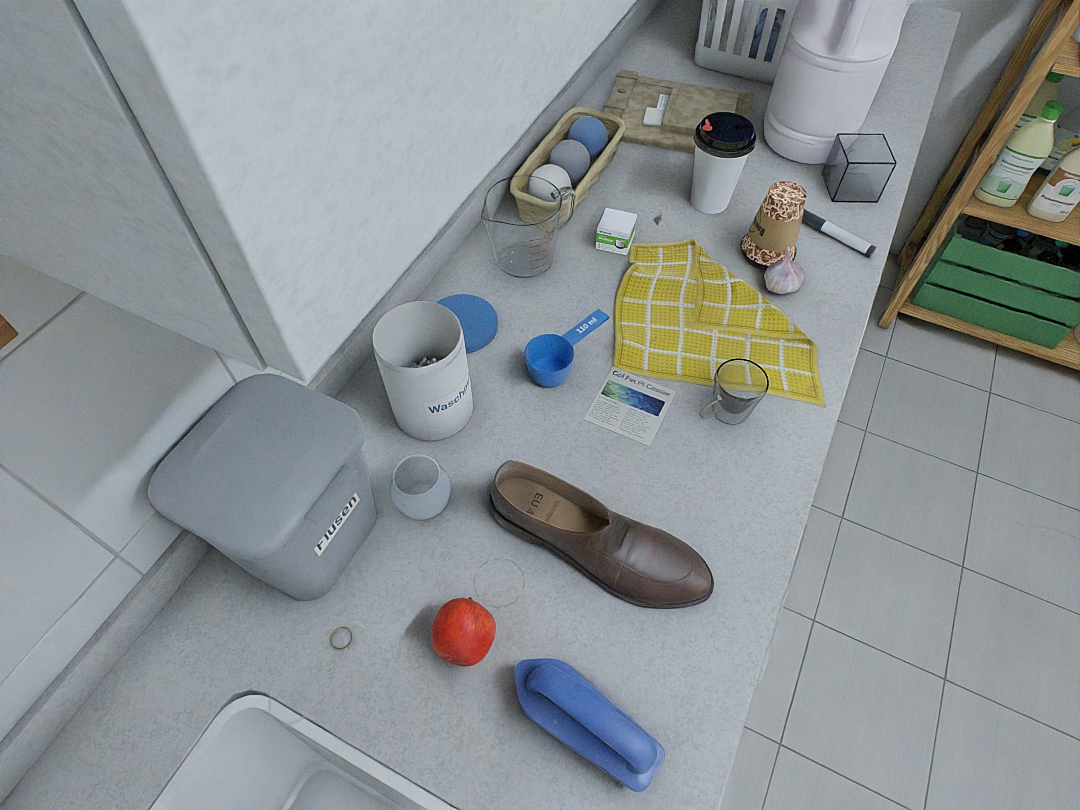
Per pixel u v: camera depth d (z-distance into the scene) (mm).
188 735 682
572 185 1158
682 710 695
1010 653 1602
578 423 893
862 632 1629
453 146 287
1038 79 1496
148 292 254
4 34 171
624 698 702
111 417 615
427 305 816
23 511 569
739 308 1003
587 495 764
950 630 1632
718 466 856
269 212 205
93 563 659
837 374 938
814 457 864
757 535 804
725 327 982
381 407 907
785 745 1491
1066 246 1800
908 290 2030
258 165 194
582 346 966
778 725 1514
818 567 1721
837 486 1851
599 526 792
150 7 149
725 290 1023
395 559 787
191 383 688
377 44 220
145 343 618
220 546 597
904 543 1760
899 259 2317
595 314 943
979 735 1503
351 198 238
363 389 924
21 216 255
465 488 839
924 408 1996
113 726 687
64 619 653
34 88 183
